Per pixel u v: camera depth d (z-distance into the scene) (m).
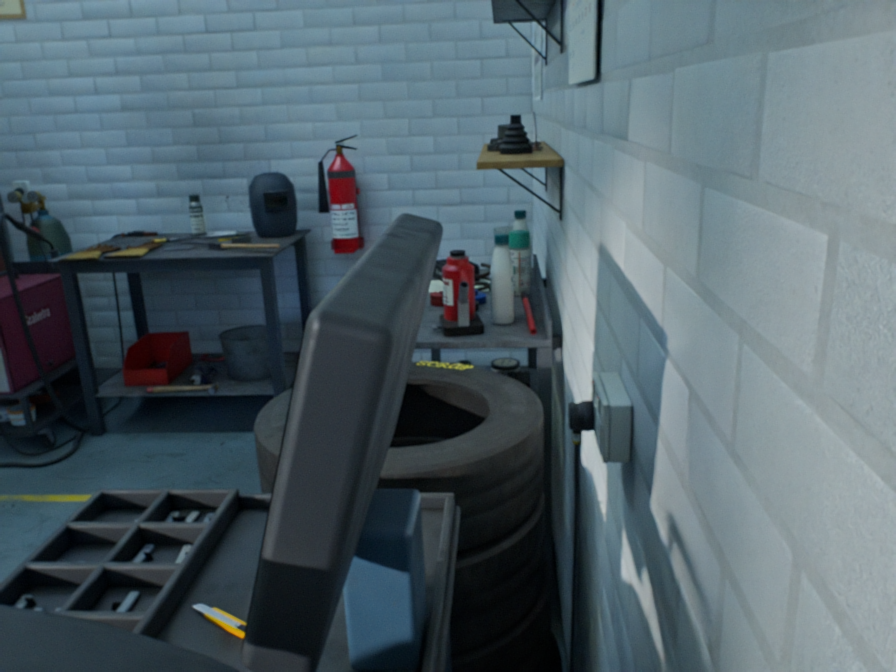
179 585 0.945
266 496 1.151
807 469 0.384
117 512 1.166
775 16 0.420
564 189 1.863
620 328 0.999
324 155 3.748
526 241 2.352
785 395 0.412
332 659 0.836
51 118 3.878
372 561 0.770
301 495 0.537
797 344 0.395
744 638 0.494
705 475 0.584
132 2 3.685
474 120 3.734
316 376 0.510
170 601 0.919
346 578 0.707
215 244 3.431
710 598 0.574
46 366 3.583
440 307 2.312
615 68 1.014
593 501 1.350
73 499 3.032
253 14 3.663
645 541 0.844
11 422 3.459
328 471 0.530
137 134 3.870
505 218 3.864
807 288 0.380
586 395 1.434
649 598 0.832
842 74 0.339
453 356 4.101
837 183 0.346
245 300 4.091
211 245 3.442
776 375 0.430
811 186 0.375
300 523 0.544
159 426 3.709
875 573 0.315
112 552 1.002
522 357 4.074
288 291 4.060
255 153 3.856
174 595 0.930
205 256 3.296
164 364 3.893
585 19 1.229
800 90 0.386
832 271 0.355
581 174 1.468
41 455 3.443
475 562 1.401
